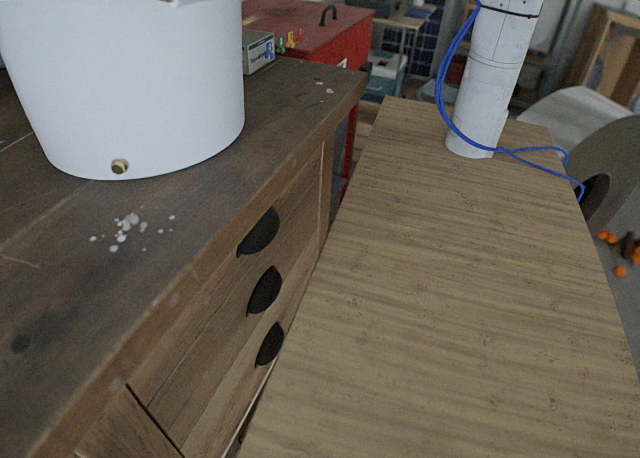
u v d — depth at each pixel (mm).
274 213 516
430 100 2917
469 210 560
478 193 596
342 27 975
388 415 324
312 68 683
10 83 582
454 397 339
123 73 310
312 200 726
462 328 399
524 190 614
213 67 369
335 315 401
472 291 440
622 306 1440
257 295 565
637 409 330
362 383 345
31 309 257
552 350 382
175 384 413
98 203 354
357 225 516
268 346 683
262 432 305
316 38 872
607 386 351
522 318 413
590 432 314
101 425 299
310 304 409
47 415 202
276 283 593
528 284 453
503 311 420
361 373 353
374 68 2268
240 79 437
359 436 308
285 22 979
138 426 356
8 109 504
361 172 619
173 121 365
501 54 556
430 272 458
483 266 472
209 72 367
